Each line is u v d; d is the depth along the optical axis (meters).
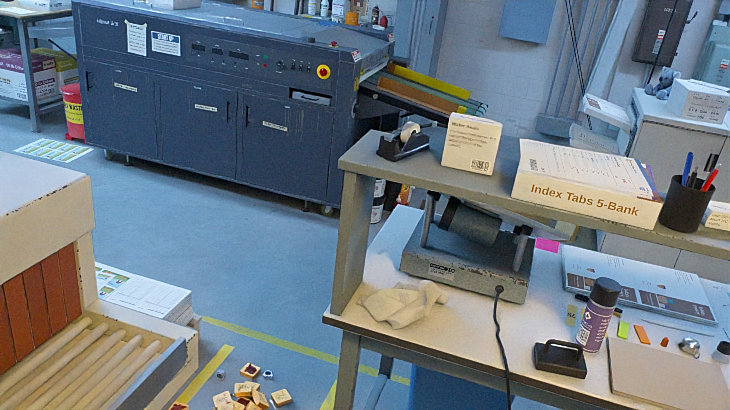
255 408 2.352
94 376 1.310
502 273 1.665
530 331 1.578
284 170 3.860
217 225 3.698
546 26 5.362
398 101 3.592
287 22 4.035
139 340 1.438
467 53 5.821
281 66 3.575
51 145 4.501
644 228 1.201
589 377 1.437
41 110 4.680
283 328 2.872
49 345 1.380
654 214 1.182
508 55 5.708
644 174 1.300
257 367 2.582
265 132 3.792
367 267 1.771
